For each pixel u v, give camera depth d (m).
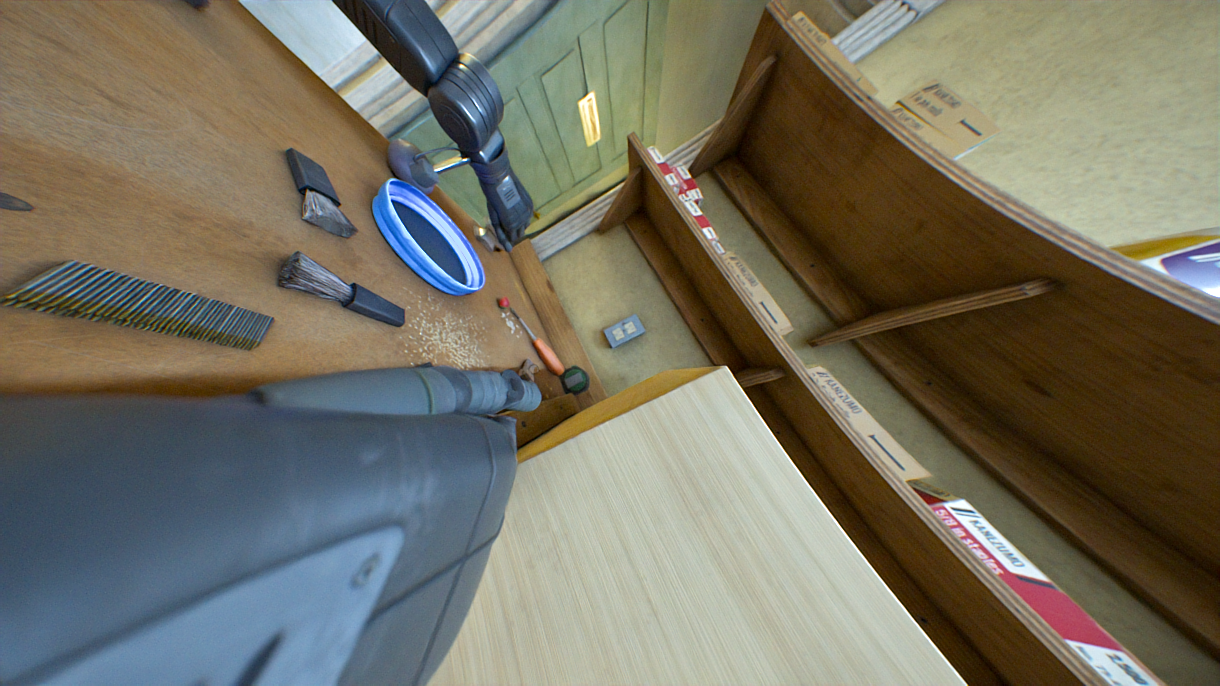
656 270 0.795
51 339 0.133
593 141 1.801
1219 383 0.419
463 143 0.361
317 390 0.055
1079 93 0.679
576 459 0.158
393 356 0.254
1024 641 0.440
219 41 0.293
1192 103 0.648
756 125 0.691
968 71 0.724
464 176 1.620
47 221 0.150
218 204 0.203
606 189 2.462
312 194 0.261
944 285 0.531
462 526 0.065
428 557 0.057
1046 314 0.467
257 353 0.173
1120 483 0.536
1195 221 0.618
